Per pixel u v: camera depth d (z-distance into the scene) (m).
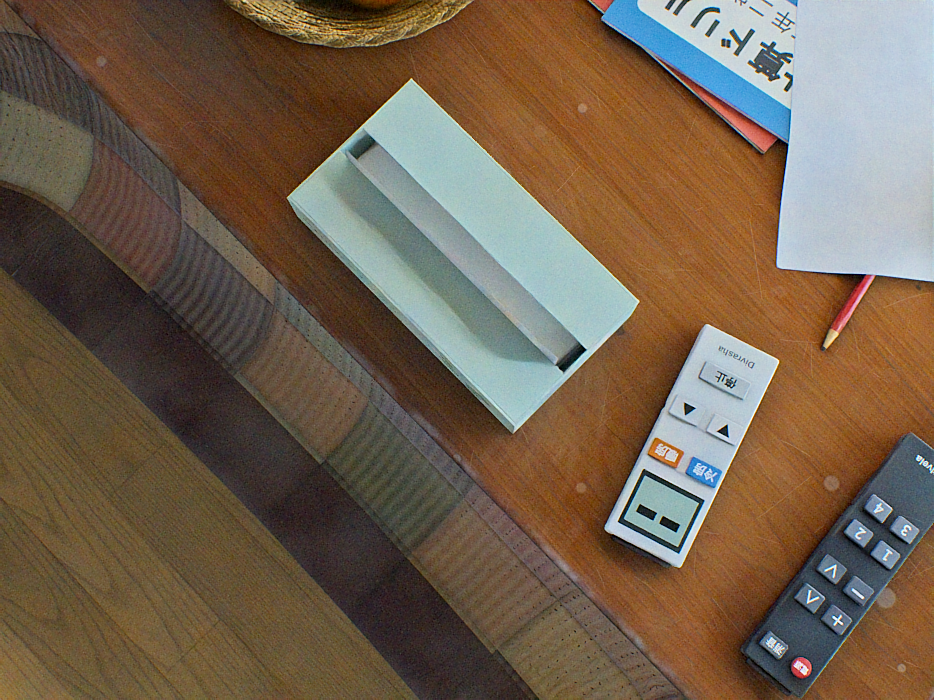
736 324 0.889
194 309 1.262
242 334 1.251
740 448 0.875
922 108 0.909
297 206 0.855
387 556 1.227
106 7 0.932
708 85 0.905
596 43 0.922
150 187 1.204
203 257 1.224
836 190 0.900
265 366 1.250
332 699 1.227
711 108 0.912
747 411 0.862
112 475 1.263
